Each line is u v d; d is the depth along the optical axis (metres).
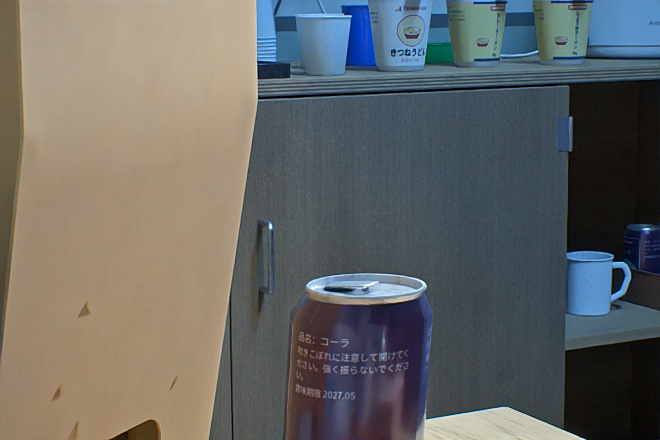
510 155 2.153
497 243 2.162
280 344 2.018
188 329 0.678
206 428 0.720
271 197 1.982
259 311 1.996
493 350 2.184
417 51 2.159
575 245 2.844
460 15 2.256
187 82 0.628
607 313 2.446
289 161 1.988
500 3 2.253
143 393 0.652
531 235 2.189
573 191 2.825
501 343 2.189
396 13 2.136
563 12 2.283
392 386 0.657
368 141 2.040
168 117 0.617
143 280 0.629
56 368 0.581
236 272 1.973
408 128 2.067
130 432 0.702
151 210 0.621
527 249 2.189
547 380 2.238
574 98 2.797
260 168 1.969
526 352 2.213
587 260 2.416
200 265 0.674
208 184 0.662
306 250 2.017
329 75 2.078
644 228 2.540
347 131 2.023
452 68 2.239
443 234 2.117
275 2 2.495
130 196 0.602
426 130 2.081
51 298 0.566
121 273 0.610
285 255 2.003
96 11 0.562
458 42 2.271
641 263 2.524
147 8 0.596
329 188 2.021
